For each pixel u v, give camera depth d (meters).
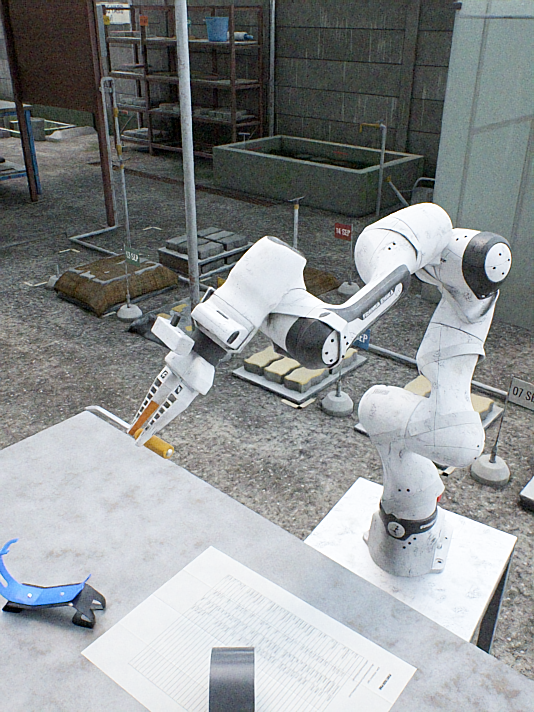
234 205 6.500
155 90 9.095
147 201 6.617
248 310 0.983
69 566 1.195
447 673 1.006
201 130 8.777
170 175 7.657
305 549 1.235
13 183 7.258
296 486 2.669
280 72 7.618
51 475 1.427
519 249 3.871
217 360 1.005
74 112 10.489
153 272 4.385
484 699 0.969
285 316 1.021
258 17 7.337
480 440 1.230
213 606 1.116
